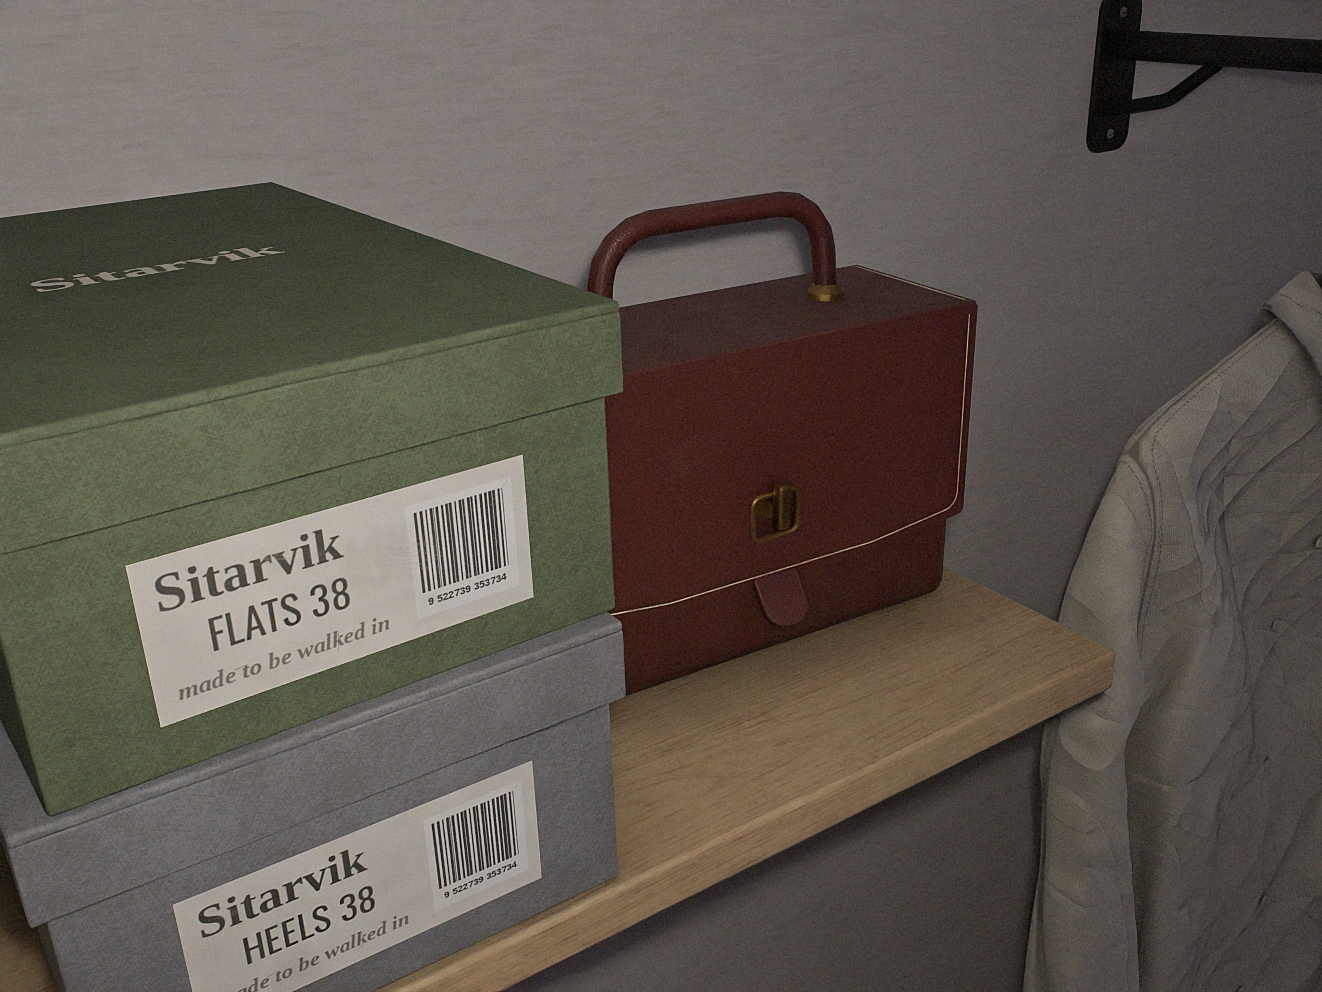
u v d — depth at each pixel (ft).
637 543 1.822
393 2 2.047
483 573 1.330
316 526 1.199
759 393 1.844
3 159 1.808
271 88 1.983
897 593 2.157
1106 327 3.369
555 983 2.974
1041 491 3.435
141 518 1.099
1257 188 3.556
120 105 1.870
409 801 1.360
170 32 1.877
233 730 1.215
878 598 2.137
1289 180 3.633
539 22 2.198
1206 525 2.614
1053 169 3.057
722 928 3.257
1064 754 2.632
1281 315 2.527
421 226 2.195
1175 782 2.762
